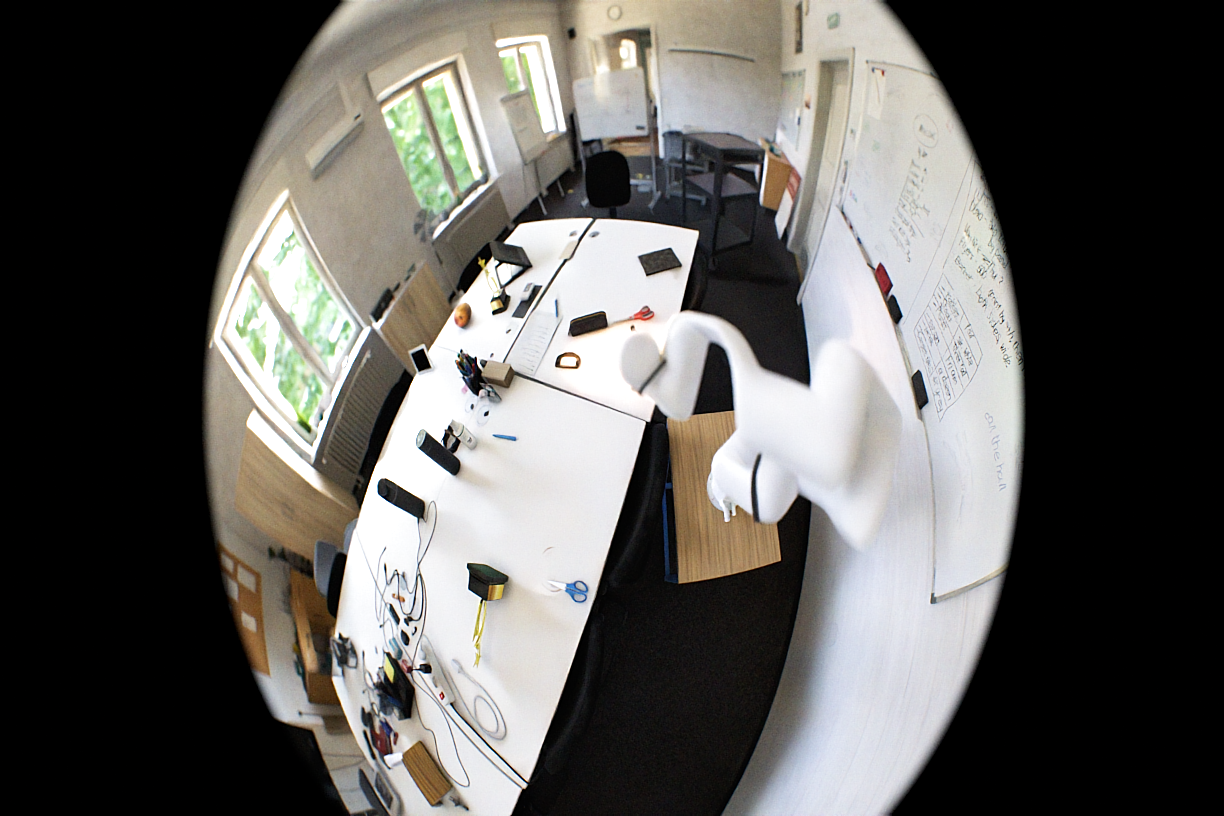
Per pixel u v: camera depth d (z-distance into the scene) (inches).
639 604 48.86
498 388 41.75
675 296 45.62
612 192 75.74
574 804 26.26
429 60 40.59
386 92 33.12
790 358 68.08
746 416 10.67
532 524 30.74
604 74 73.19
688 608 46.59
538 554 28.95
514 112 92.88
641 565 52.54
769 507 13.57
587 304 48.40
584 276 52.88
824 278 54.20
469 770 14.40
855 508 7.54
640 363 15.08
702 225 93.75
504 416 38.89
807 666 25.96
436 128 73.21
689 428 32.62
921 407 13.79
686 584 48.95
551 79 123.06
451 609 26.33
